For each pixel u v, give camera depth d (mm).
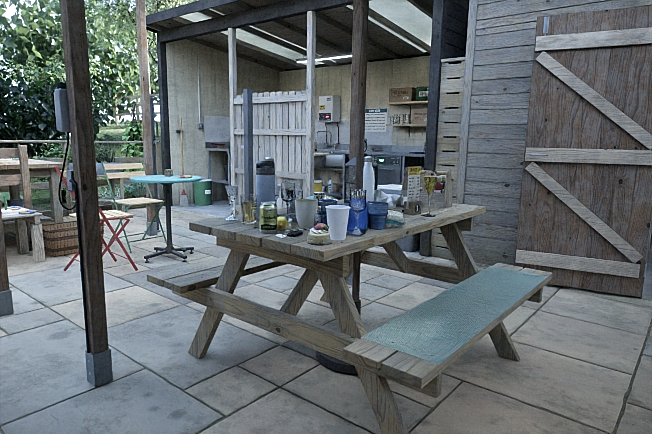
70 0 1761
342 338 1618
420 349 1456
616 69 3139
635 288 3276
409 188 2176
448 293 1993
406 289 3412
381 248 4688
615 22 3104
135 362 2259
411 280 3645
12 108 9663
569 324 2816
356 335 1623
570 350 2463
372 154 6805
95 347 2004
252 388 2036
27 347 2388
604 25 3135
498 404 1946
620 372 2240
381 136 7366
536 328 2747
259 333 2605
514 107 3699
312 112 5102
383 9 5391
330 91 7909
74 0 1771
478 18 3792
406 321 1678
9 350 2354
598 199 3300
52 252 4122
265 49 7576
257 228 1806
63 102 1847
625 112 3151
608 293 3407
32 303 3005
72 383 2053
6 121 9541
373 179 2402
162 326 2680
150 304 3021
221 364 2245
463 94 3938
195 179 3942
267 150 5653
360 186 2178
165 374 2141
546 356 2389
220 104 7687
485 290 2042
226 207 7178
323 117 7768
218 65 7561
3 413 1826
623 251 3260
